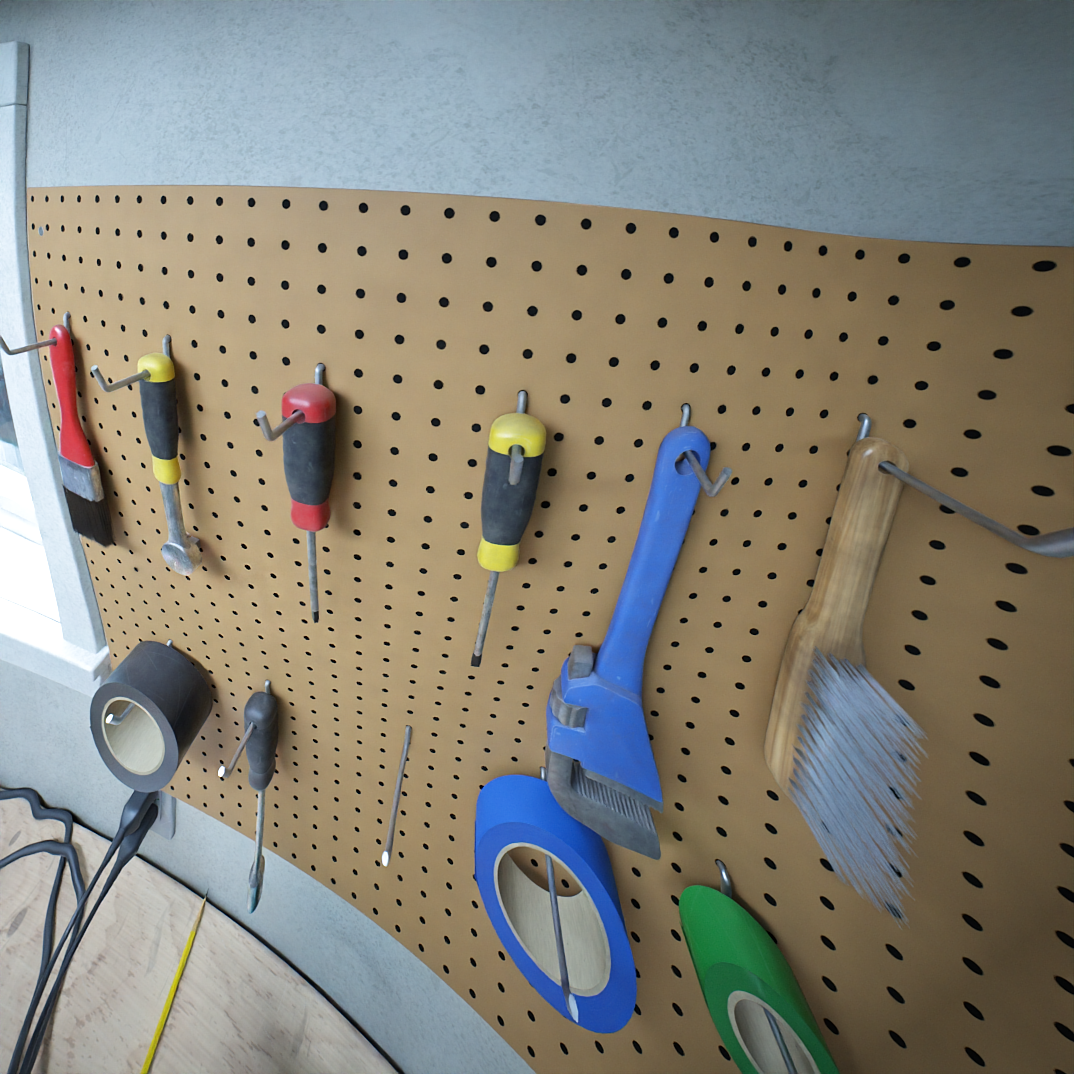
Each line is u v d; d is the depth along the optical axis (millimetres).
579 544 290
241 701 414
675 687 290
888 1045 292
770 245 235
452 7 280
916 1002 283
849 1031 298
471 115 288
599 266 262
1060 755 241
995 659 238
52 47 363
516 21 272
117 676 380
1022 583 229
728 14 238
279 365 320
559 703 274
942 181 223
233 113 326
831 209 240
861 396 231
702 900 296
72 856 536
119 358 359
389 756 374
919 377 222
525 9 270
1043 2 206
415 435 304
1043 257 203
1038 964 263
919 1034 286
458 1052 432
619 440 274
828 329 231
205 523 367
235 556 366
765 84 240
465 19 279
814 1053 274
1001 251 205
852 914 284
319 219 297
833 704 229
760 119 244
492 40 278
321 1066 451
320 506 296
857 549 223
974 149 218
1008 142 215
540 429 260
